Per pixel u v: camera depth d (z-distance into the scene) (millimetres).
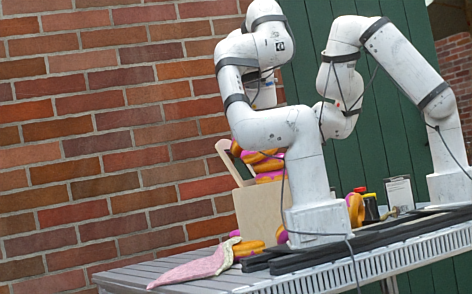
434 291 2855
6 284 1966
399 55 1573
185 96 2266
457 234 1516
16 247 1990
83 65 2132
